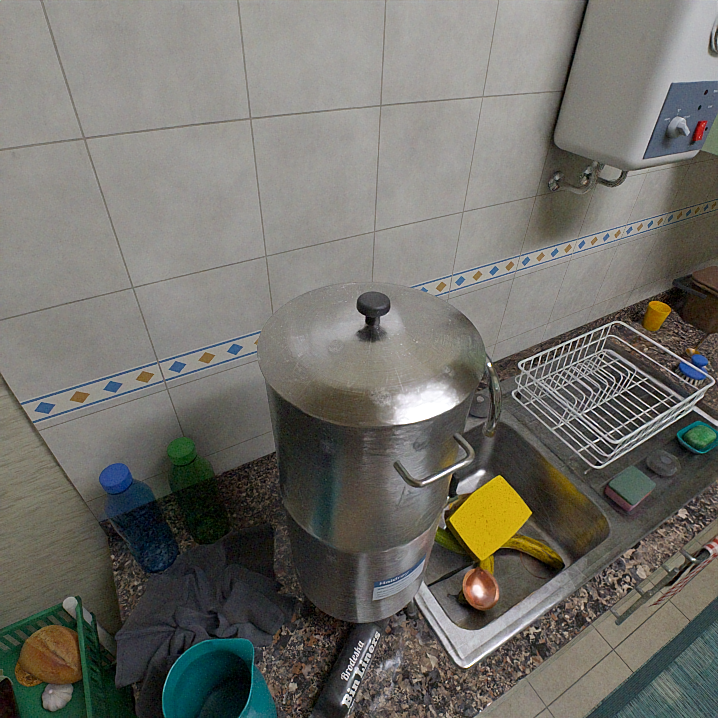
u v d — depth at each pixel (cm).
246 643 56.4
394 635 76.4
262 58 54.6
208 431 86.4
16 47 42.9
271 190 65.1
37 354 61.6
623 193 109.8
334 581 59.0
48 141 48.7
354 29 57.9
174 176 57.5
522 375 127.9
